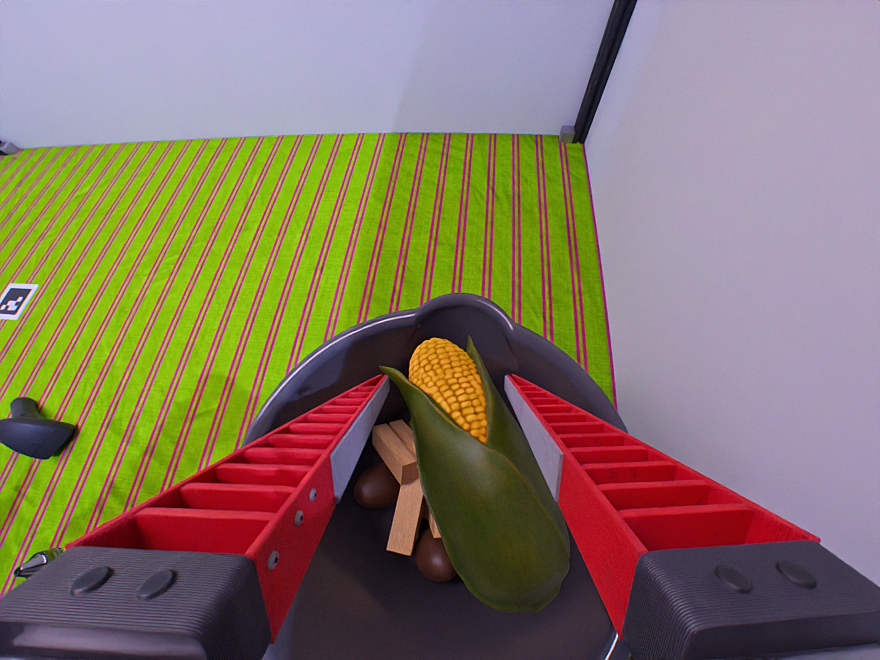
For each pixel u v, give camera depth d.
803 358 0.202
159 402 0.519
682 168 0.344
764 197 0.237
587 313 0.542
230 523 0.056
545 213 0.629
